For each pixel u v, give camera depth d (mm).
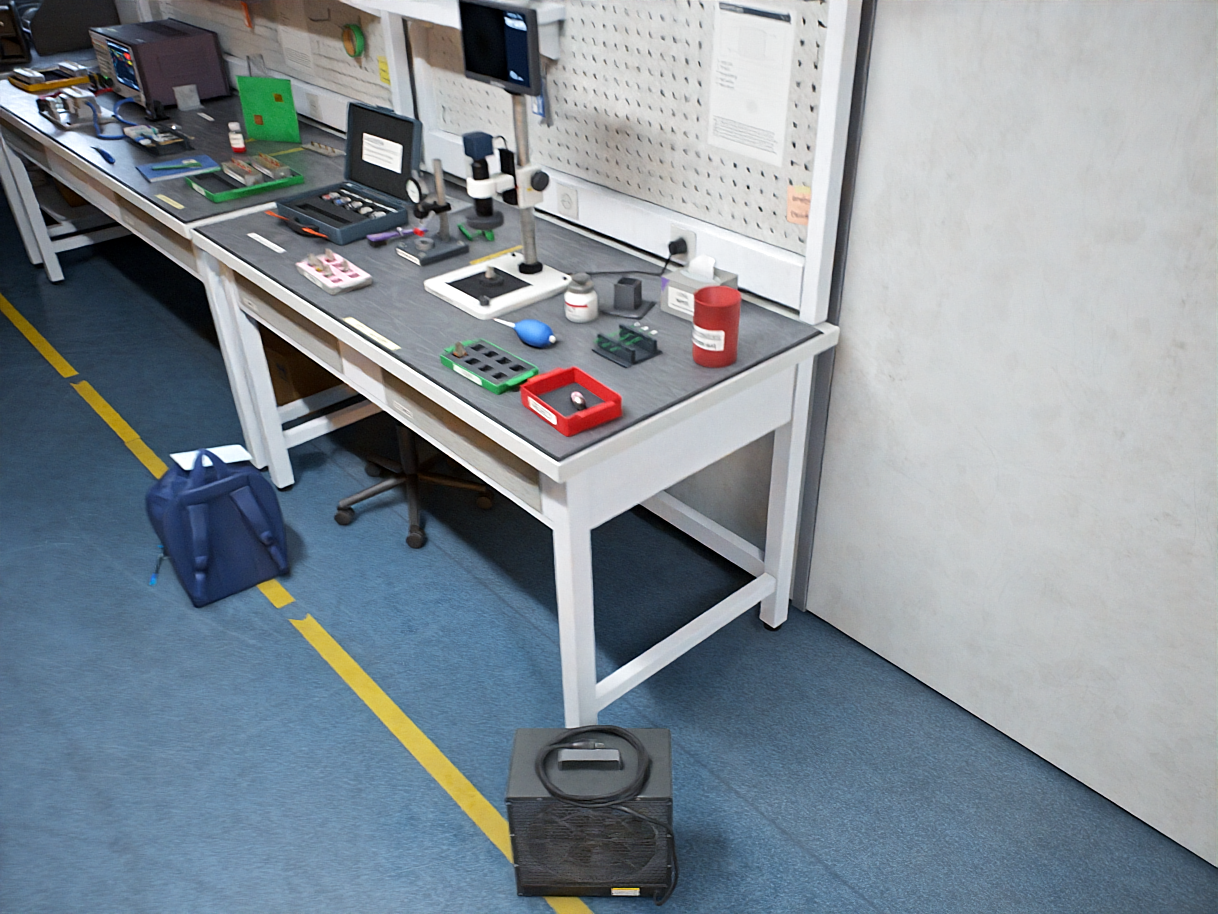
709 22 2069
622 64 2305
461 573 2787
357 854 2051
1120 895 1948
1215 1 1437
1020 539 2030
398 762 2244
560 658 2504
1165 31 1497
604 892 1949
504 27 2010
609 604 2668
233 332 2969
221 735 2321
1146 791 2036
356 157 2798
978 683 2264
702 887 1974
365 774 2218
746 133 2103
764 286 2179
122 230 4623
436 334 2124
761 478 2556
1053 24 1610
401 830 2096
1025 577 2056
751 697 2384
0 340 4067
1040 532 1988
